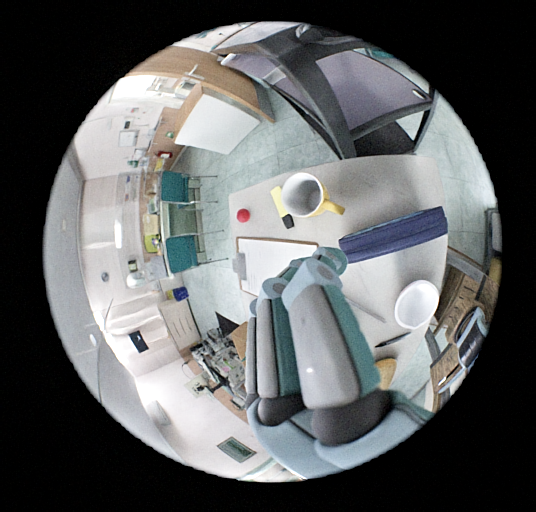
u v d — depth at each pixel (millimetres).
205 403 1835
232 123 1068
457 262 256
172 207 1759
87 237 1293
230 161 1553
